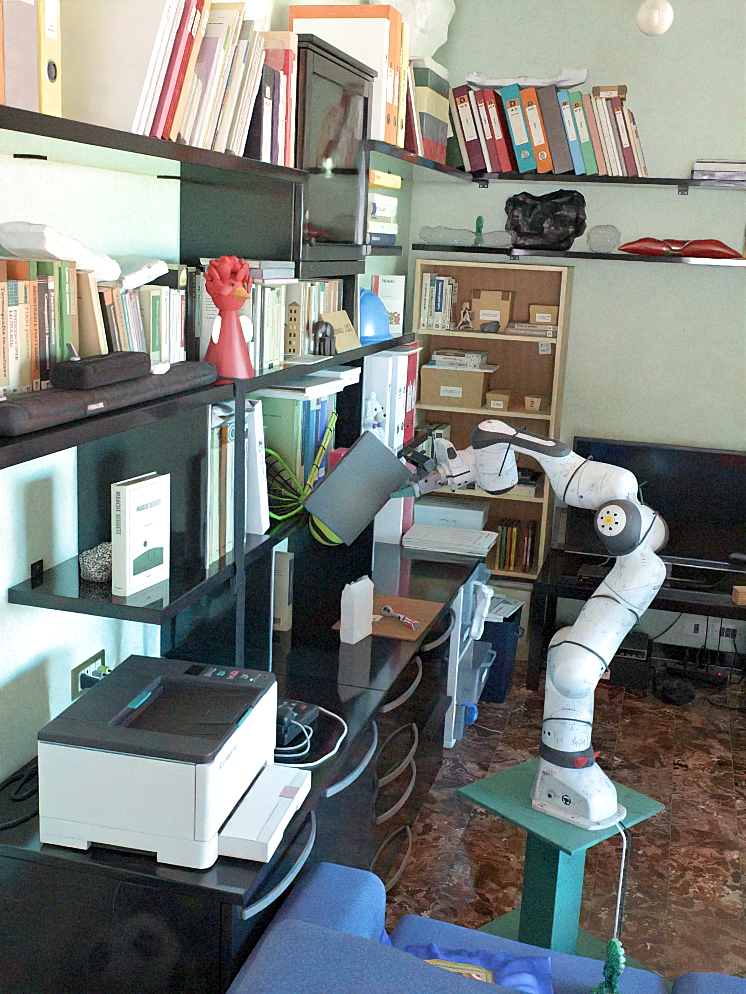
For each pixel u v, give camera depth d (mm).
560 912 2591
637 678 4522
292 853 2120
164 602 2076
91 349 2004
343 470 2642
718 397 4604
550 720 2510
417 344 3878
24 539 2154
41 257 1920
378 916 2077
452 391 4655
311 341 2897
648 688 4539
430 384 4673
